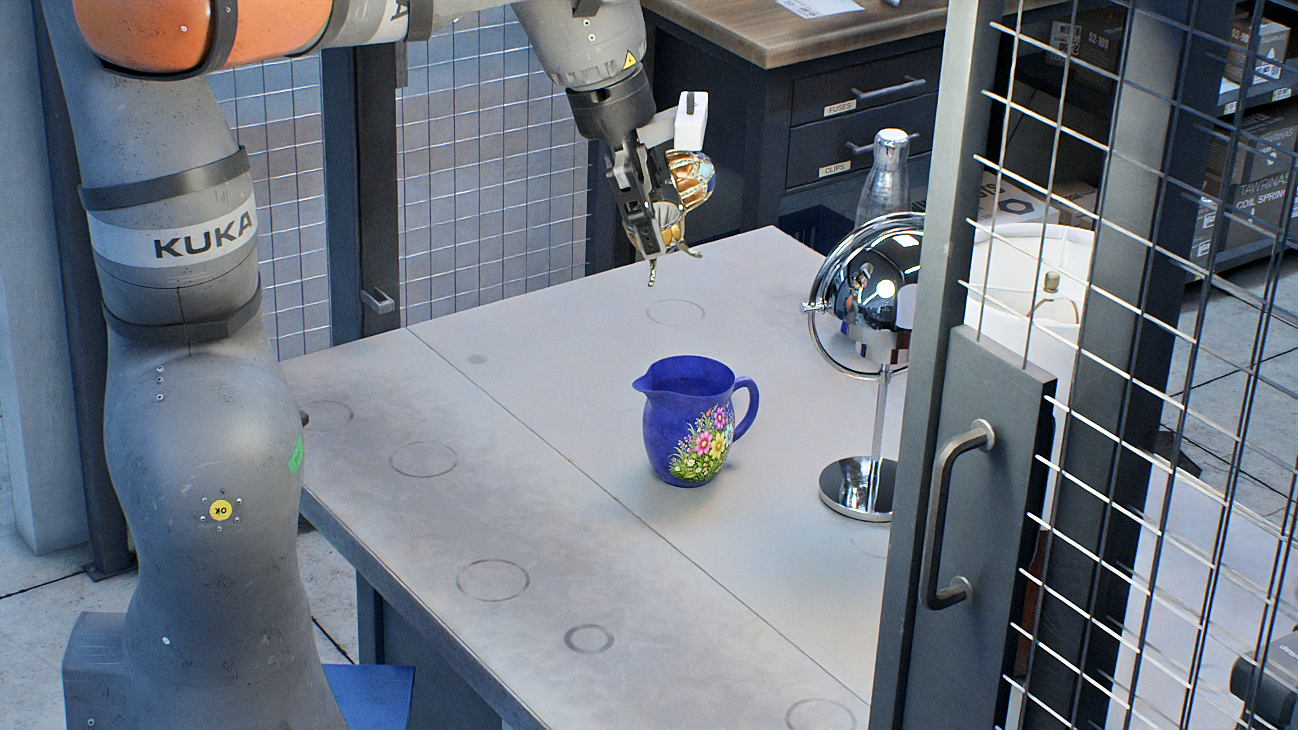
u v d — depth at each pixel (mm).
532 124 3995
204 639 1809
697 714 1899
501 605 2035
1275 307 1309
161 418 1729
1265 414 4374
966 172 1507
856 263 2071
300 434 1803
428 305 4026
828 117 3791
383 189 2439
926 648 1692
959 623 1648
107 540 3652
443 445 2295
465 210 3984
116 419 1766
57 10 1590
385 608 2703
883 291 2053
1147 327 1459
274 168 3694
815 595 2072
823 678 1954
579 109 1884
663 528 2167
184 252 1659
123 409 1762
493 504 2194
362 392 2390
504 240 4071
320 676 1944
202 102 1678
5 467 3989
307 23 1618
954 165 1502
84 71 1640
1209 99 1392
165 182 1633
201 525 1727
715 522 2181
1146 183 1406
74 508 3740
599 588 2068
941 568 1649
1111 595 1575
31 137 3398
